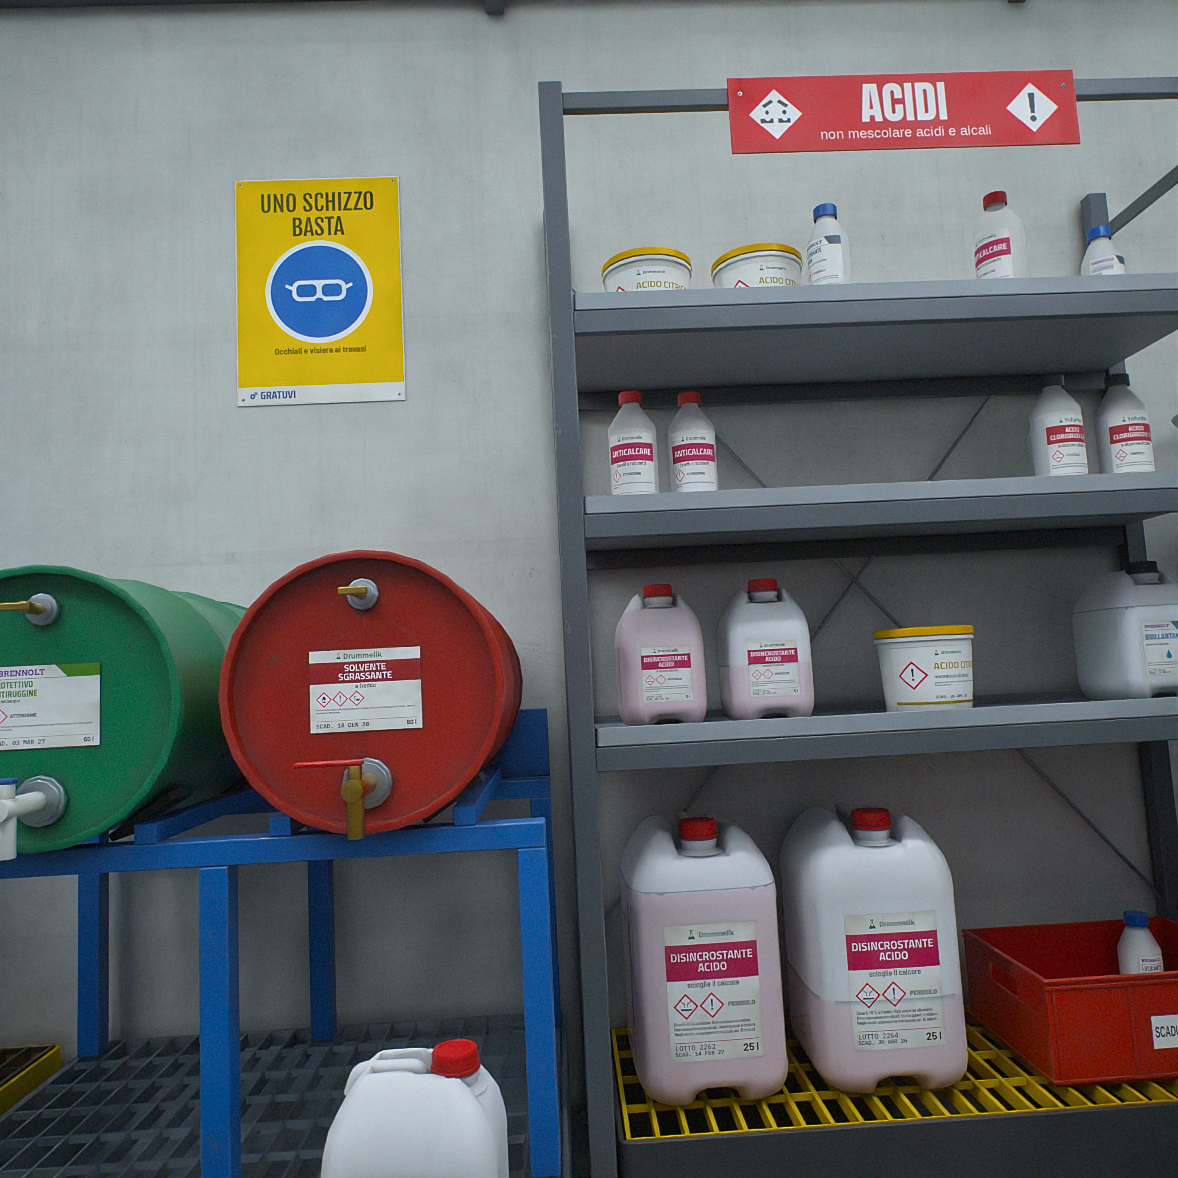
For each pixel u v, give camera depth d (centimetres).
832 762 188.6
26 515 187.9
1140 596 159.9
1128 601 160.2
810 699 154.8
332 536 189.7
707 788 187.1
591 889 138.6
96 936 169.6
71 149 196.2
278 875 182.4
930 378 193.8
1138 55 207.3
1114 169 204.3
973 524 177.8
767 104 152.4
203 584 187.7
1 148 195.7
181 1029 178.8
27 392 190.5
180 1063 166.9
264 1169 128.6
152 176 196.2
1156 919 176.7
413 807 121.3
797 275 166.9
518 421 193.6
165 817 127.4
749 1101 147.4
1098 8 208.2
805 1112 171.8
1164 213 203.6
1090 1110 138.0
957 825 188.2
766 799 187.3
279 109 198.8
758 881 147.8
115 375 191.5
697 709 155.0
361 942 181.6
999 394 195.2
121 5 199.8
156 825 122.1
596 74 202.2
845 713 178.5
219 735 136.9
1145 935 167.3
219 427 191.2
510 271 196.9
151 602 128.2
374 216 196.7
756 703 154.1
